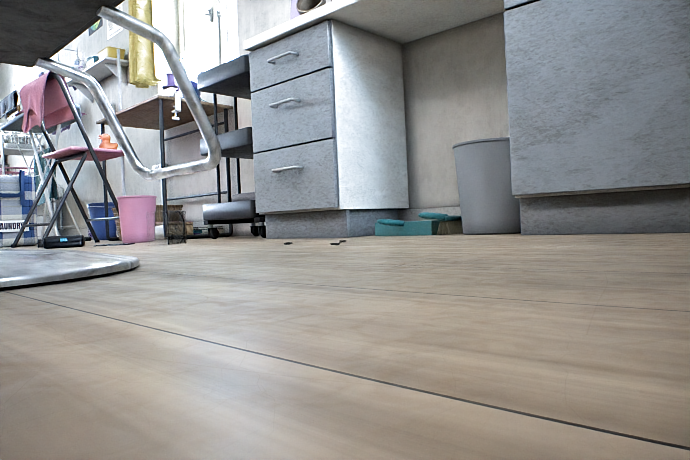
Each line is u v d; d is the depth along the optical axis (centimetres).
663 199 116.3
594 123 121.2
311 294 42.3
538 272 50.6
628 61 115.5
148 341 26.9
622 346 21.7
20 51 90.6
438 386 17.8
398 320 29.9
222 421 15.4
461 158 159.2
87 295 47.6
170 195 347.1
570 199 130.7
